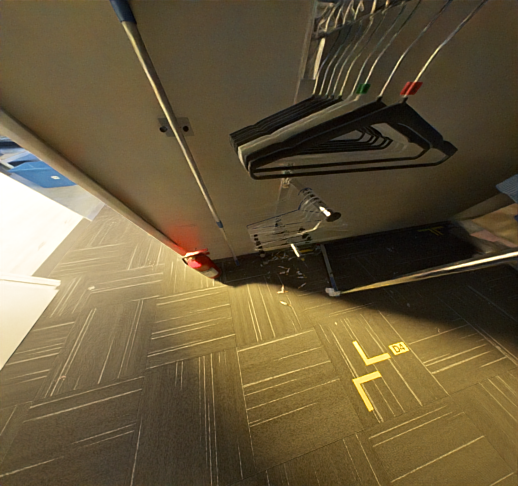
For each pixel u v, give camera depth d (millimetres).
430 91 369
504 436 584
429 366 732
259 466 534
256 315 892
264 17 226
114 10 192
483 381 695
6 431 584
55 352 760
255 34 238
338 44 267
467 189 916
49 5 187
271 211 692
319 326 853
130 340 799
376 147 343
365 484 511
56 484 507
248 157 217
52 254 1130
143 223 567
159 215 563
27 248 1009
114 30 210
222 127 345
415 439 577
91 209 1665
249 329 839
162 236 671
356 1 173
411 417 616
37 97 250
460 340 809
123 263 1152
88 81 246
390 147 500
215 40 236
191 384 681
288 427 596
